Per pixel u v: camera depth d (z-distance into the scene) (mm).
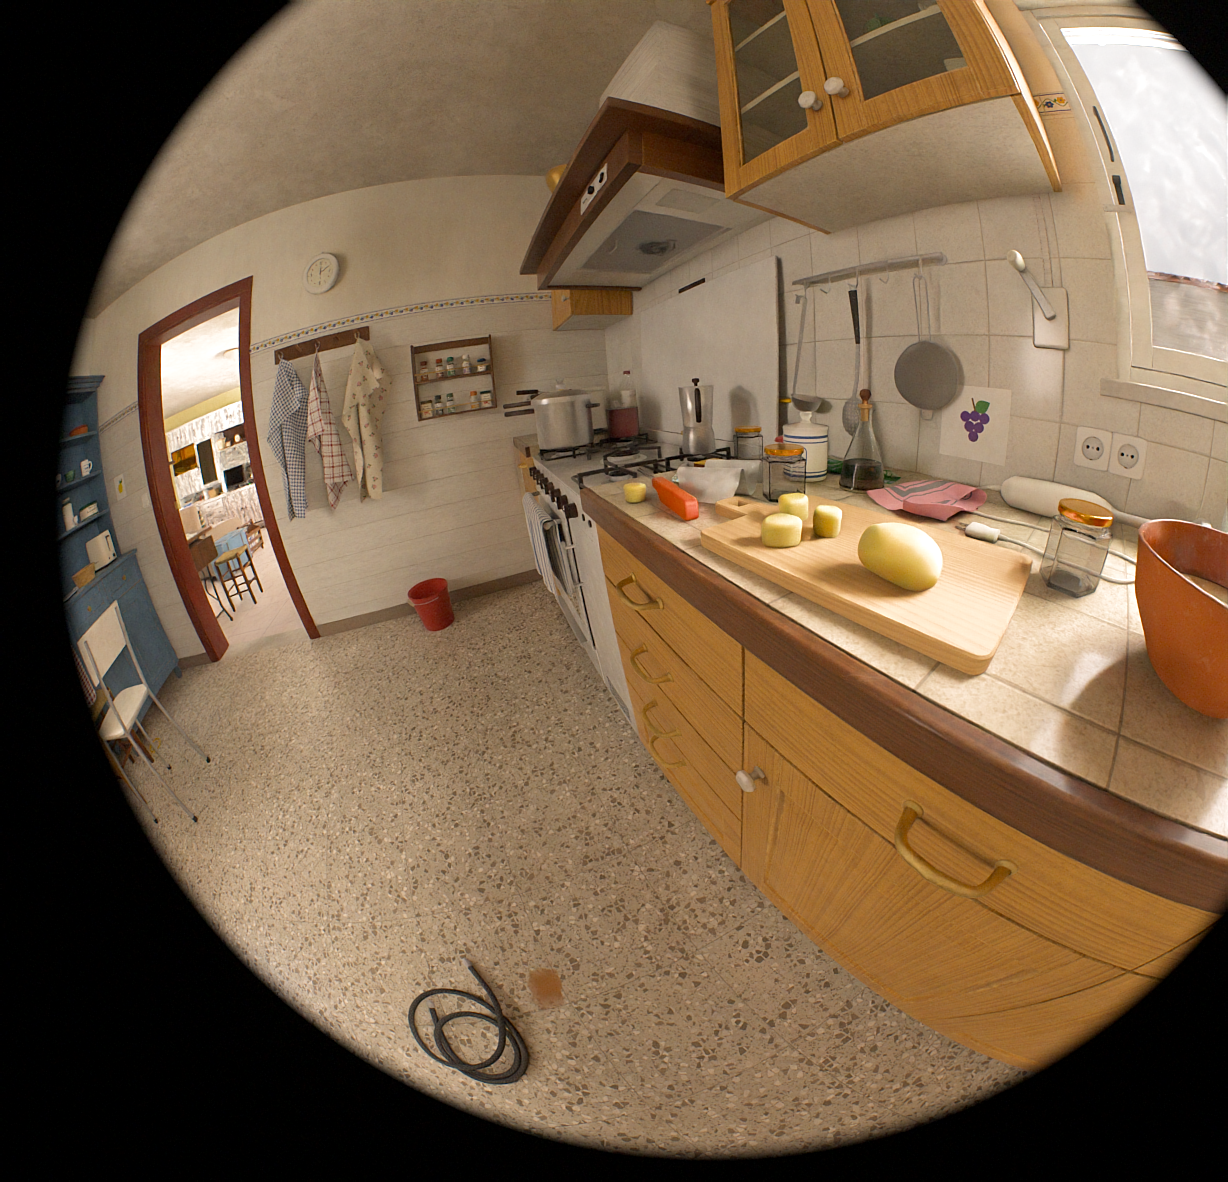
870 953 275
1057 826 102
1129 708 132
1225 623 69
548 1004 267
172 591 619
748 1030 248
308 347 1111
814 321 892
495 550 2009
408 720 1044
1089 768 112
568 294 1548
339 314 1189
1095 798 93
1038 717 161
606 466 1041
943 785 173
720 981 378
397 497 1614
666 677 600
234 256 606
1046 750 137
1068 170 292
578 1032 210
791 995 327
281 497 1178
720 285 1106
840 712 246
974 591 282
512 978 310
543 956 392
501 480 1951
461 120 874
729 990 354
